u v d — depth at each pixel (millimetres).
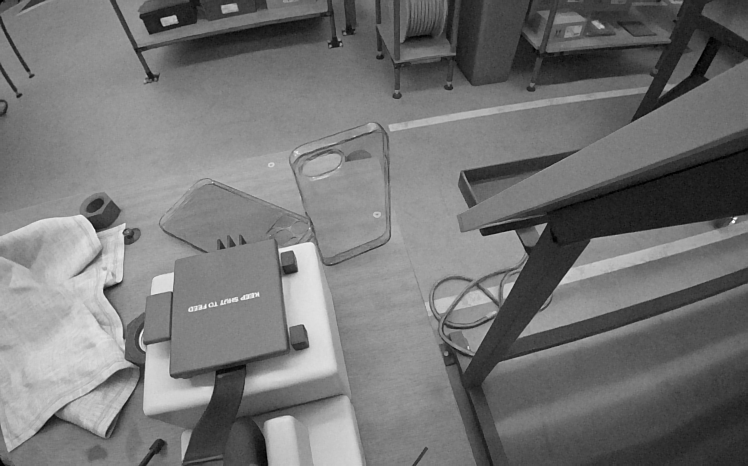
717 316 1186
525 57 2143
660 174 263
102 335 316
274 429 204
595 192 305
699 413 1010
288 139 1781
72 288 355
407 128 1796
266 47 2309
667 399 1045
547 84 1979
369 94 1967
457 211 1493
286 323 226
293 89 2021
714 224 1411
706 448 949
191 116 1924
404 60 1778
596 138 1720
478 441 1018
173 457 274
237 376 210
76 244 381
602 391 1076
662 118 155
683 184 259
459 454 272
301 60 2194
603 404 1054
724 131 127
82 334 323
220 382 208
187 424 239
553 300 1257
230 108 1946
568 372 1116
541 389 1091
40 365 301
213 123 1879
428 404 294
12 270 321
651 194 293
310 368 221
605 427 1016
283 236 394
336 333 289
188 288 237
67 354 311
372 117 1854
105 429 274
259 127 1842
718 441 954
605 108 1852
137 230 403
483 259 1361
